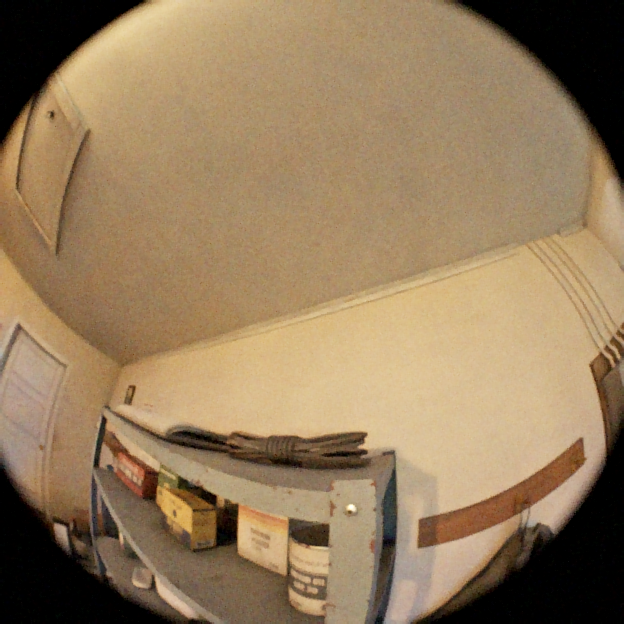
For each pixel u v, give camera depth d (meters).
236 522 0.252
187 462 0.151
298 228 0.508
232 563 0.110
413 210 0.440
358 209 0.457
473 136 0.234
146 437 0.203
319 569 0.072
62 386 0.812
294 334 0.749
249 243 0.544
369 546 0.052
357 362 0.562
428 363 0.451
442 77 0.140
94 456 0.250
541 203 0.270
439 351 0.453
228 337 0.916
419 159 0.330
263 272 0.628
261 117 0.283
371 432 0.415
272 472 0.176
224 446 0.385
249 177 0.396
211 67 0.162
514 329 0.342
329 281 0.653
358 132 0.306
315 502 0.092
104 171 0.284
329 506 0.086
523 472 0.120
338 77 0.205
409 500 0.252
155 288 0.683
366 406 0.466
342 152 0.347
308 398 0.559
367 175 0.385
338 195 0.432
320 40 0.128
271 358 0.726
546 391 0.190
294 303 0.741
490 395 0.303
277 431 0.527
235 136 0.313
